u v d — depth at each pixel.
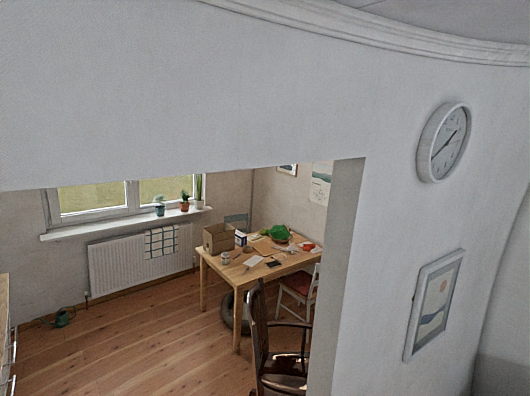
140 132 0.534
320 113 0.788
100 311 3.337
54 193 3.013
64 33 0.447
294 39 0.677
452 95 1.175
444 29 0.920
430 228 1.410
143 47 0.504
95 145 0.499
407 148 1.098
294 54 0.687
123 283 3.474
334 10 0.687
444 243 1.558
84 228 3.139
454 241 1.629
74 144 0.483
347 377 1.294
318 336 1.250
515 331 2.217
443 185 1.364
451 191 1.431
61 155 0.477
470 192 1.566
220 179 3.980
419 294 1.483
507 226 2.055
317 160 0.831
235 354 2.867
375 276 1.220
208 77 0.581
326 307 1.191
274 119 0.702
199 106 0.585
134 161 0.541
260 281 2.222
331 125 0.826
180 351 2.871
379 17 0.776
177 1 0.517
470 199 1.593
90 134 0.491
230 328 3.168
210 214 4.036
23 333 3.099
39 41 0.436
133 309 3.377
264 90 0.664
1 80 0.427
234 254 3.103
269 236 3.559
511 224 2.086
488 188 1.687
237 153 0.666
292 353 2.370
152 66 0.518
